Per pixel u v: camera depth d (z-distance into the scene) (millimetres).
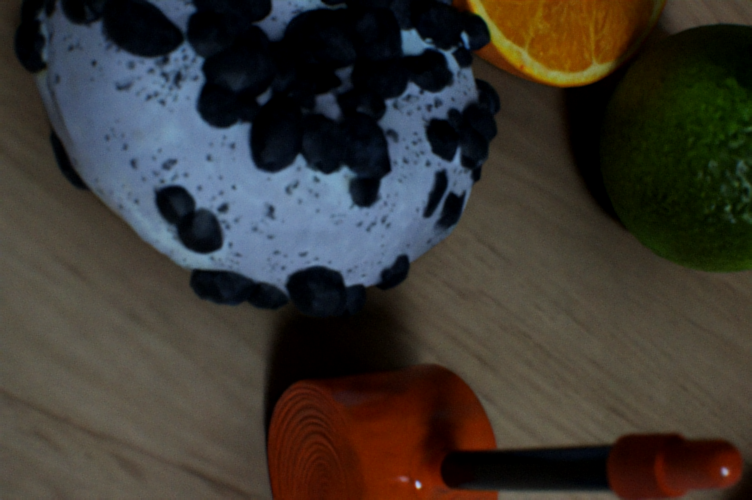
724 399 225
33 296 140
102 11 124
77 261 145
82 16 125
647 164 180
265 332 161
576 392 197
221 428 153
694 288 227
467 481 125
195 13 131
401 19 152
